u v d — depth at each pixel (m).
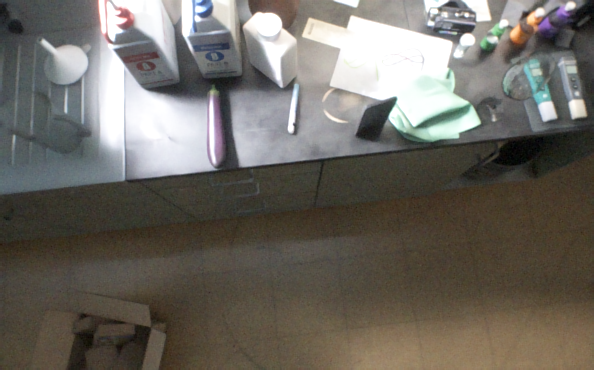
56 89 1.072
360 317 1.775
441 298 1.787
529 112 1.023
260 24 0.885
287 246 1.853
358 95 1.045
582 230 1.845
